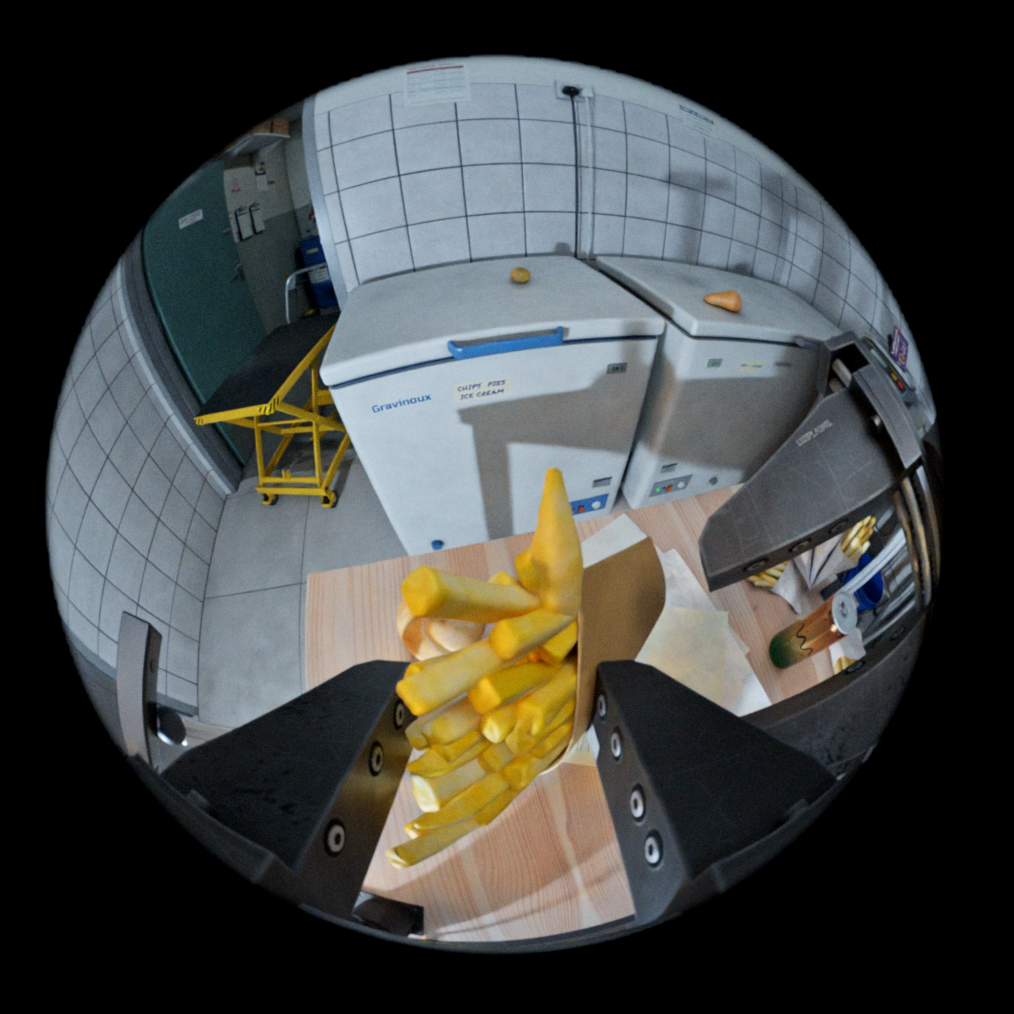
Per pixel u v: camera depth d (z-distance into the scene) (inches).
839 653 11.49
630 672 3.13
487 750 2.84
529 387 31.13
